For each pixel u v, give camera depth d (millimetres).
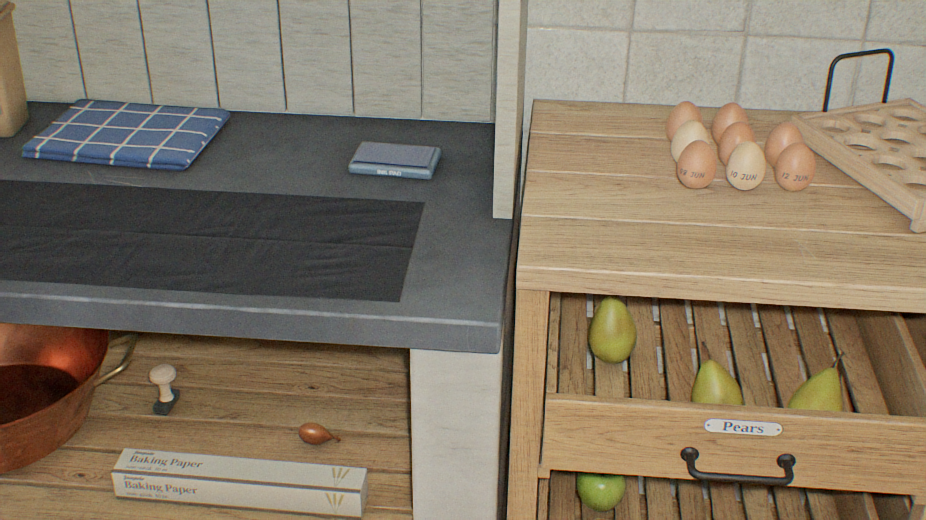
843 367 1468
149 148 1434
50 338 1688
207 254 1238
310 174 1411
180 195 1357
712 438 1260
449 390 1218
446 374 1207
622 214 1247
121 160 1423
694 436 1261
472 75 1518
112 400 1633
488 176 1412
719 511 1590
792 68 1482
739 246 1189
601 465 1297
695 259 1165
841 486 1280
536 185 1305
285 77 1545
